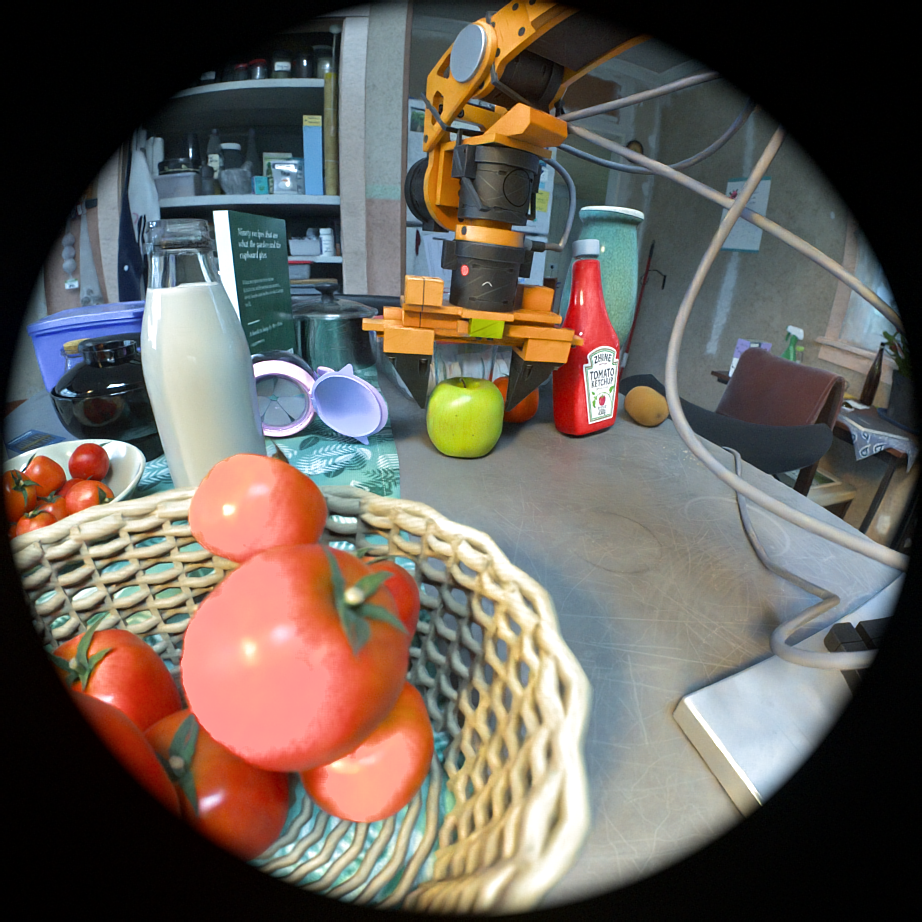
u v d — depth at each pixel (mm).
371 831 126
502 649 203
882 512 1405
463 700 148
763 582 252
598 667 195
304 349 627
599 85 2178
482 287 315
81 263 1146
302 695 74
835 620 218
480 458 399
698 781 142
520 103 242
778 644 141
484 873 77
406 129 1267
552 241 4715
